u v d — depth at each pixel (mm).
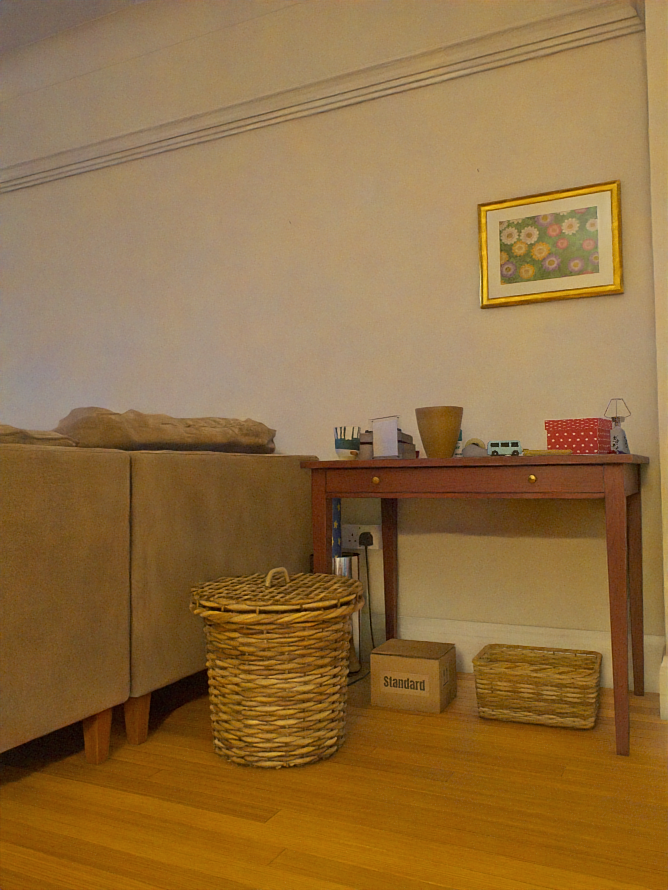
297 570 2560
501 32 2476
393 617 2585
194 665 2032
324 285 2829
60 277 3437
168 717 2100
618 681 1779
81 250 3384
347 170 2801
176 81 3174
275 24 2963
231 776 1685
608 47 2400
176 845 1375
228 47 3060
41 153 3516
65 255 3427
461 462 1933
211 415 3039
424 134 2669
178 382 3119
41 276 3491
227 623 1741
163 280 3171
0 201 3630
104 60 3353
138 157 3237
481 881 1240
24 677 1522
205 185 3089
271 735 1716
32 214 3530
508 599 2485
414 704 2127
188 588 2013
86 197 3381
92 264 3352
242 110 2959
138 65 3270
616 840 1369
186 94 3148
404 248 2689
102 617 1725
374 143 2755
